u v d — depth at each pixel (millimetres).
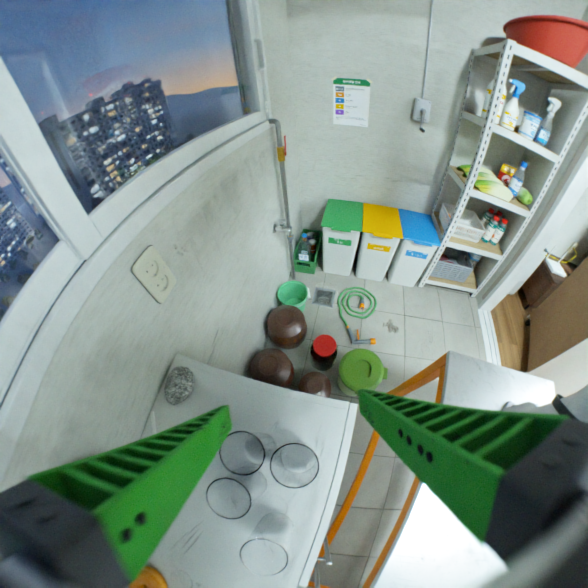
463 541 163
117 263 316
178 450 60
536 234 709
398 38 538
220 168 562
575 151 335
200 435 80
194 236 527
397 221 1262
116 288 322
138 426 376
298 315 1147
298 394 441
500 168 796
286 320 1119
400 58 629
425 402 79
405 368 1140
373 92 844
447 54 505
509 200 744
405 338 1256
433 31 436
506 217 998
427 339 1232
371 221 1269
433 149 986
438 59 550
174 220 443
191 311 568
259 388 454
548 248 1027
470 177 766
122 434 324
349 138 1118
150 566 164
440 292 1440
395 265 1376
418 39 503
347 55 703
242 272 851
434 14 362
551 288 901
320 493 307
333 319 1388
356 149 1163
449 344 1187
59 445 171
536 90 387
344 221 1281
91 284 264
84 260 263
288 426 400
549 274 916
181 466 57
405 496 694
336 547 565
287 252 1473
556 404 167
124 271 335
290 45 711
